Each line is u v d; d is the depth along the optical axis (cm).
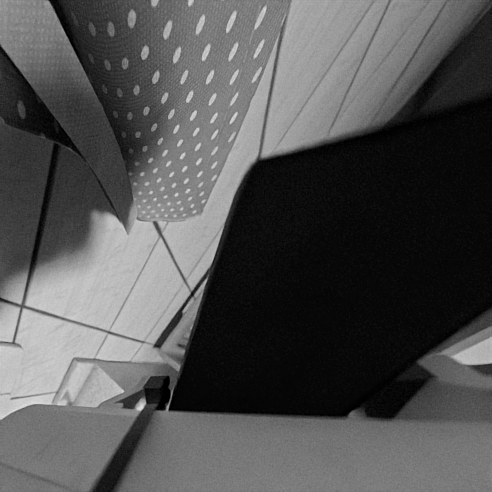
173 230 32.2
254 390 6.5
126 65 10.6
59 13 10.5
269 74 26.4
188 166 15.2
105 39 10.1
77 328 32.5
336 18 28.5
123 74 10.9
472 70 62.1
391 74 48.2
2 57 7.9
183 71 11.1
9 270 19.9
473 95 62.5
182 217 19.8
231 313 5.5
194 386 7.2
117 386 40.5
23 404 37.7
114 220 24.0
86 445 5.9
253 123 29.5
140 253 30.6
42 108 9.2
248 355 5.9
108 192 12.9
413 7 38.3
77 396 47.3
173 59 10.6
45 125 9.5
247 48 11.2
